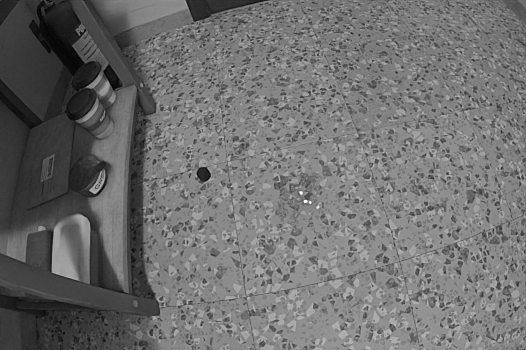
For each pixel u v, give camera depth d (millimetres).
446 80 792
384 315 557
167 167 797
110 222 590
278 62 907
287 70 886
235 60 941
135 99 765
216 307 619
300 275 625
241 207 715
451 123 726
